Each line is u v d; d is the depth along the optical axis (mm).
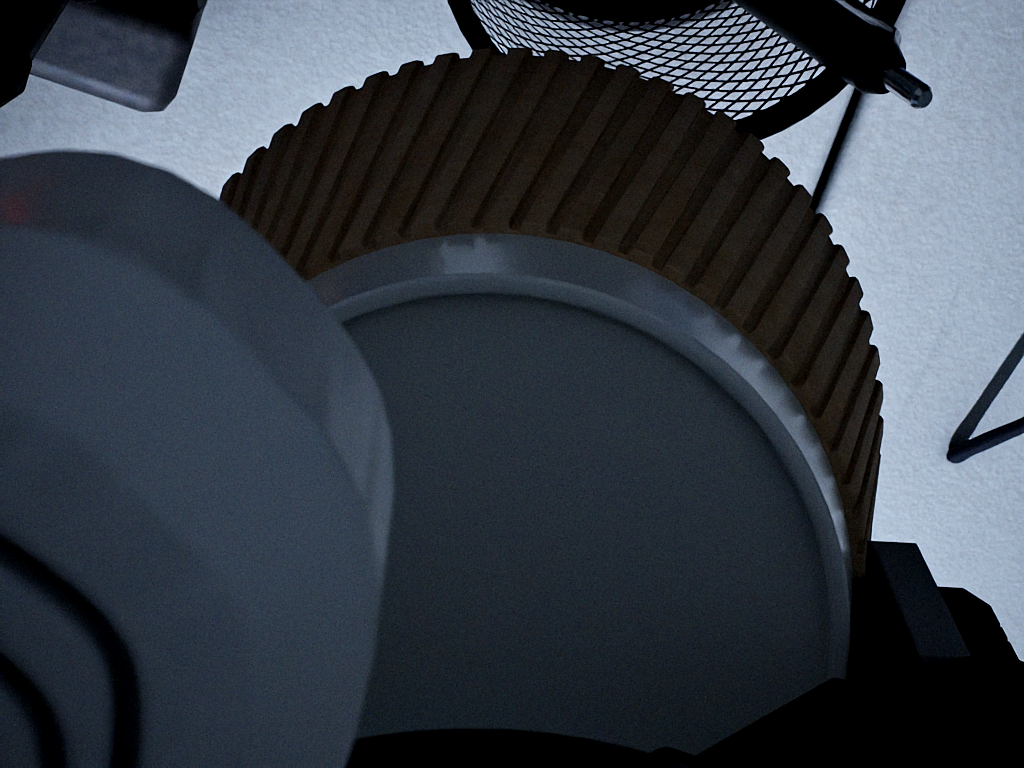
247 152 533
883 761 201
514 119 303
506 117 309
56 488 84
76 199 92
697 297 258
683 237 272
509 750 149
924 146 538
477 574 249
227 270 94
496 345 245
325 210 283
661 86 342
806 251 316
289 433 88
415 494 248
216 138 531
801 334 277
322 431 89
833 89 431
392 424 247
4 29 303
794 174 539
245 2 521
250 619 86
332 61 526
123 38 460
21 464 84
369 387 101
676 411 246
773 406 246
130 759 90
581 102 321
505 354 245
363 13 523
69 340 85
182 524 85
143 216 93
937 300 551
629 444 247
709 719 251
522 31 525
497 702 252
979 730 221
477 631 250
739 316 258
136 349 86
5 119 528
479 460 247
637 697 251
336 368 97
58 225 88
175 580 86
